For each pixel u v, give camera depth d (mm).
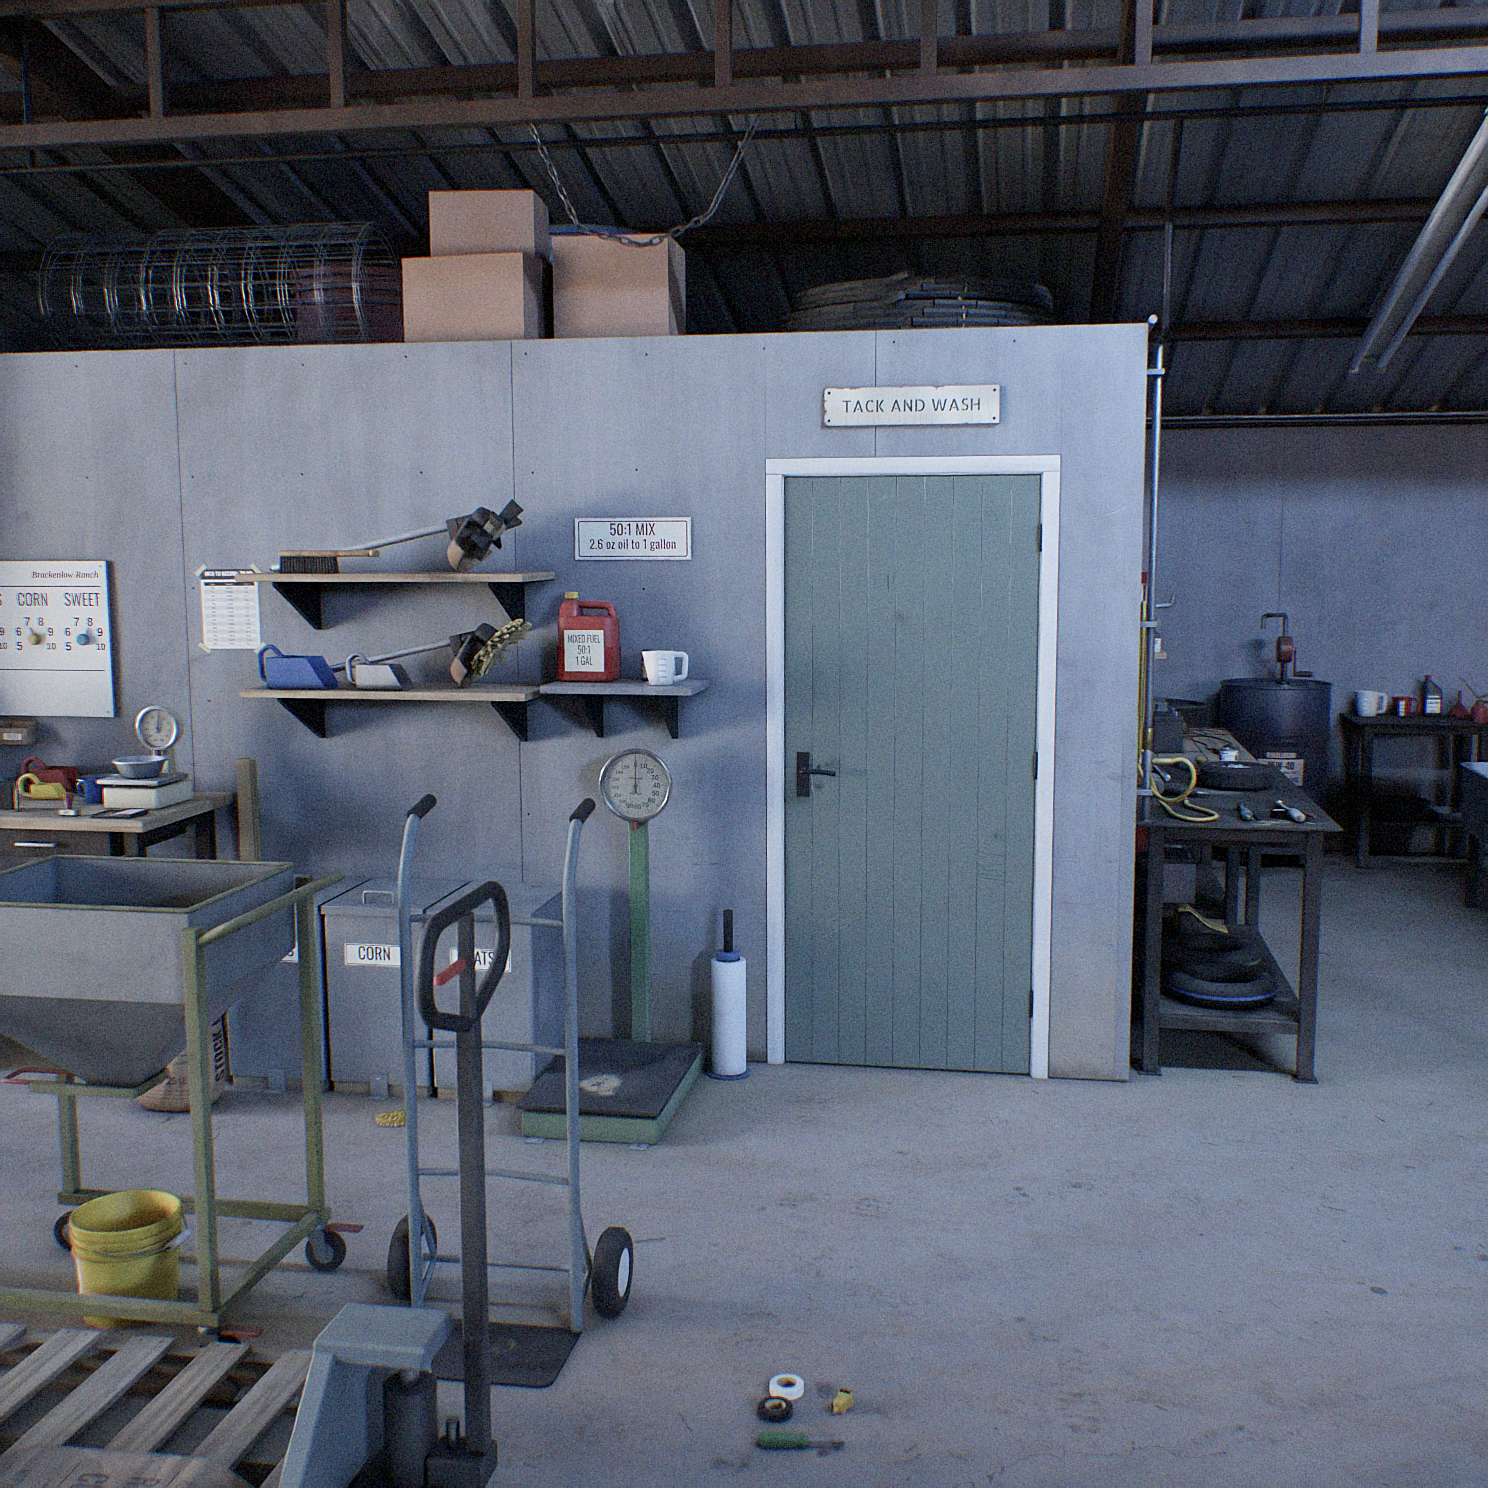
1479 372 8216
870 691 5268
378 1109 5044
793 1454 3133
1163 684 9181
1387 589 8906
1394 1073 5348
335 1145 4745
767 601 5275
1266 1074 5342
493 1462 2706
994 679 5193
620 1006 5543
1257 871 6528
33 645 5744
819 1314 3699
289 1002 5177
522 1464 3103
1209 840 5417
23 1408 3171
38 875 3837
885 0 5135
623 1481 3045
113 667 5714
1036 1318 3676
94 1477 2658
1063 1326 3638
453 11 5296
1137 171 6253
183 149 6337
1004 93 4545
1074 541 5083
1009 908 5276
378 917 5086
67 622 5709
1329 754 9069
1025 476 5097
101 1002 3394
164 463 5590
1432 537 8832
